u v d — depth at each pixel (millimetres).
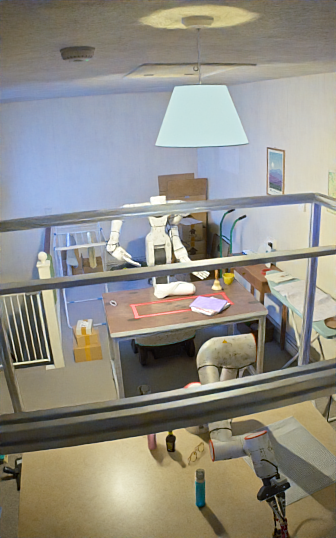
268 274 3572
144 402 577
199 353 1689
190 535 1464
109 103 5558
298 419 2060
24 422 546
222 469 1783
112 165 5838
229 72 2968
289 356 3976
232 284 3568
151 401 580
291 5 987
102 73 2654
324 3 947
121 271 1007
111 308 3228
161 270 1006
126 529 1498
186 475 1760
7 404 3417
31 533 1467
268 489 1313
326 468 1729
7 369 1818
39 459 1859
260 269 4022
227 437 1452
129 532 1485
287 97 3481
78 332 4016
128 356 4114
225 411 586
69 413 557
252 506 1578
